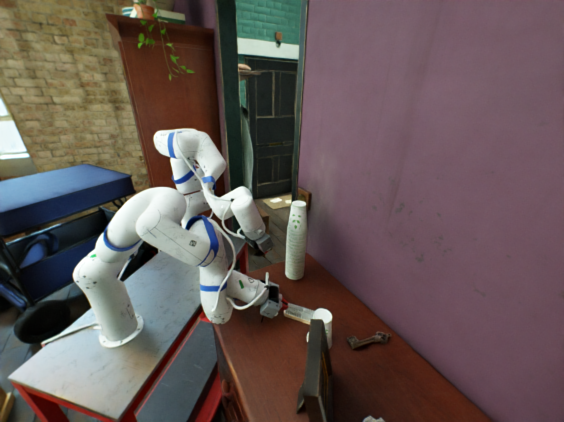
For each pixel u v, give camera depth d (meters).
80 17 2.345
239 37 3.073
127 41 1.533
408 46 0.597
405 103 0.631
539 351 0.497
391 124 0.677
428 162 0.610
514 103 0.455
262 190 4.149
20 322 1.632
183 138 0.806
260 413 0.594
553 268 0.454
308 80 0.943
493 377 0.582
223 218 0.796
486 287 0.555
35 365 0.722
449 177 0.575
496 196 0.506
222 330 0.793
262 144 3.808
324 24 0.816
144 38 1.565
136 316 0.868
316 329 0.569
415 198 0.659
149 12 1.595
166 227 0.545
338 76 0.808
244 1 2.948
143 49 1.585
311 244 1.162
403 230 0.711
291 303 0.900
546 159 0.434
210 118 1.954
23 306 1.692
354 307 0.891
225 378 1.011
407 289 0.741
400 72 0.627
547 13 0.401
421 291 0.701
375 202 0.779
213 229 0.642
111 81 2.637
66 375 0.698
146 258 2.469
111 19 1.425
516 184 0.475
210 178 0.815
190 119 1.884
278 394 0.631
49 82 2.412
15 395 1.473
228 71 1.744
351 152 0.825
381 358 0.723
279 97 3.642
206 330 1.526
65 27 2.323
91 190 1.819
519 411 0.550
